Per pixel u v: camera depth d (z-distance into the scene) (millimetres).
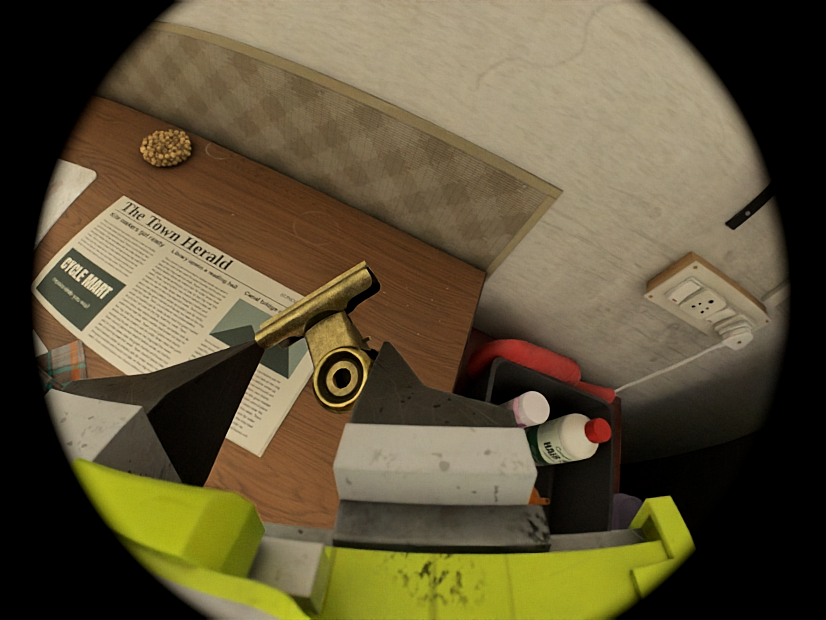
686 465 510
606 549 52
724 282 397
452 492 60
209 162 506
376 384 89
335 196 559
